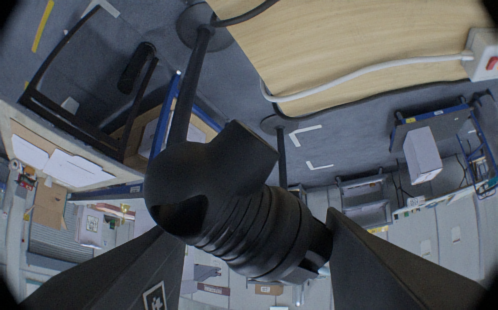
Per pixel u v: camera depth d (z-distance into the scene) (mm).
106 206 1099
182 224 63
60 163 678
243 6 139
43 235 3289
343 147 2171
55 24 637
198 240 55
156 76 1244
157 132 1005
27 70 842
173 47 1041
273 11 142
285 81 221
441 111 1172
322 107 261
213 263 3886
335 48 173
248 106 1578
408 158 1549
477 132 1039
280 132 1732
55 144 517
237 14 146
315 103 254
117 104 1473
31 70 862
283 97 232
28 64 797
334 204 3318
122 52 1007
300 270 66
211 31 913
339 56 181
